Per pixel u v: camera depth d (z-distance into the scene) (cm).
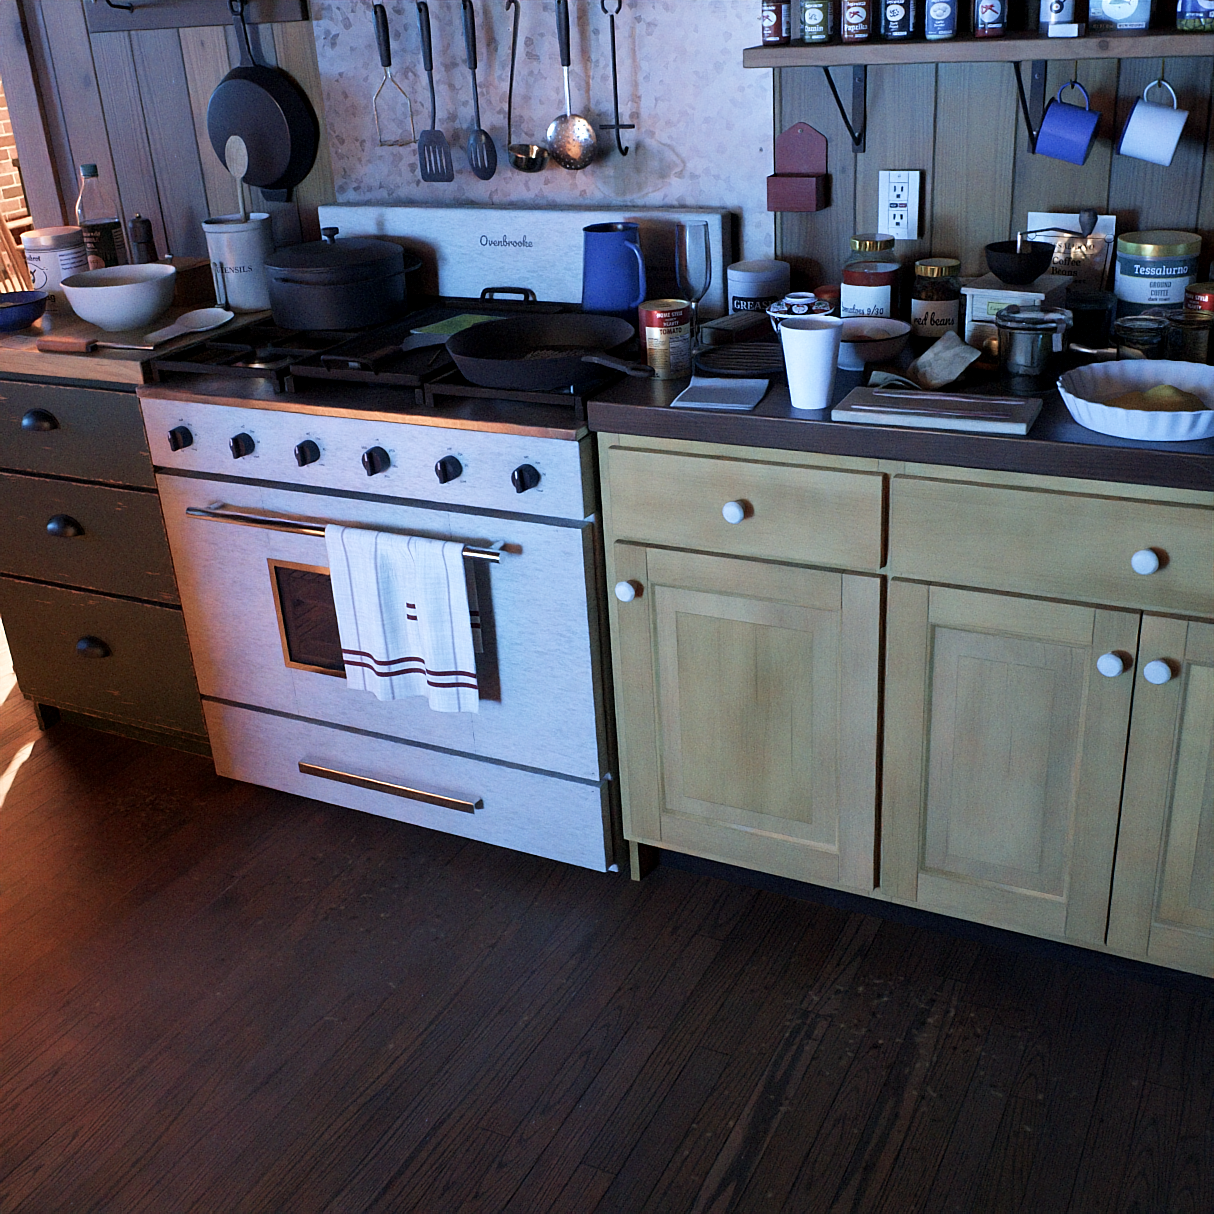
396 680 243.6
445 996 229.3
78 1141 204.8
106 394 262.3
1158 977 220.4
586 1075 211.0
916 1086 204.8
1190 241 214.5
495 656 240.2
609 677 237.2
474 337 239.5
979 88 231.2
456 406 229.7
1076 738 200.8
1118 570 187.4
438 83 275.8
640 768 239.1
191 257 302.9
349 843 271.8
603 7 247.6
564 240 268.0
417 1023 223.8
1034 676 199.2
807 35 222.3
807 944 235.8
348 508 242.1
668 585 221.8
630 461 215.6
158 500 267.3
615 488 218.9
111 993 235.0
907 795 216.7
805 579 209.8
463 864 263.1
